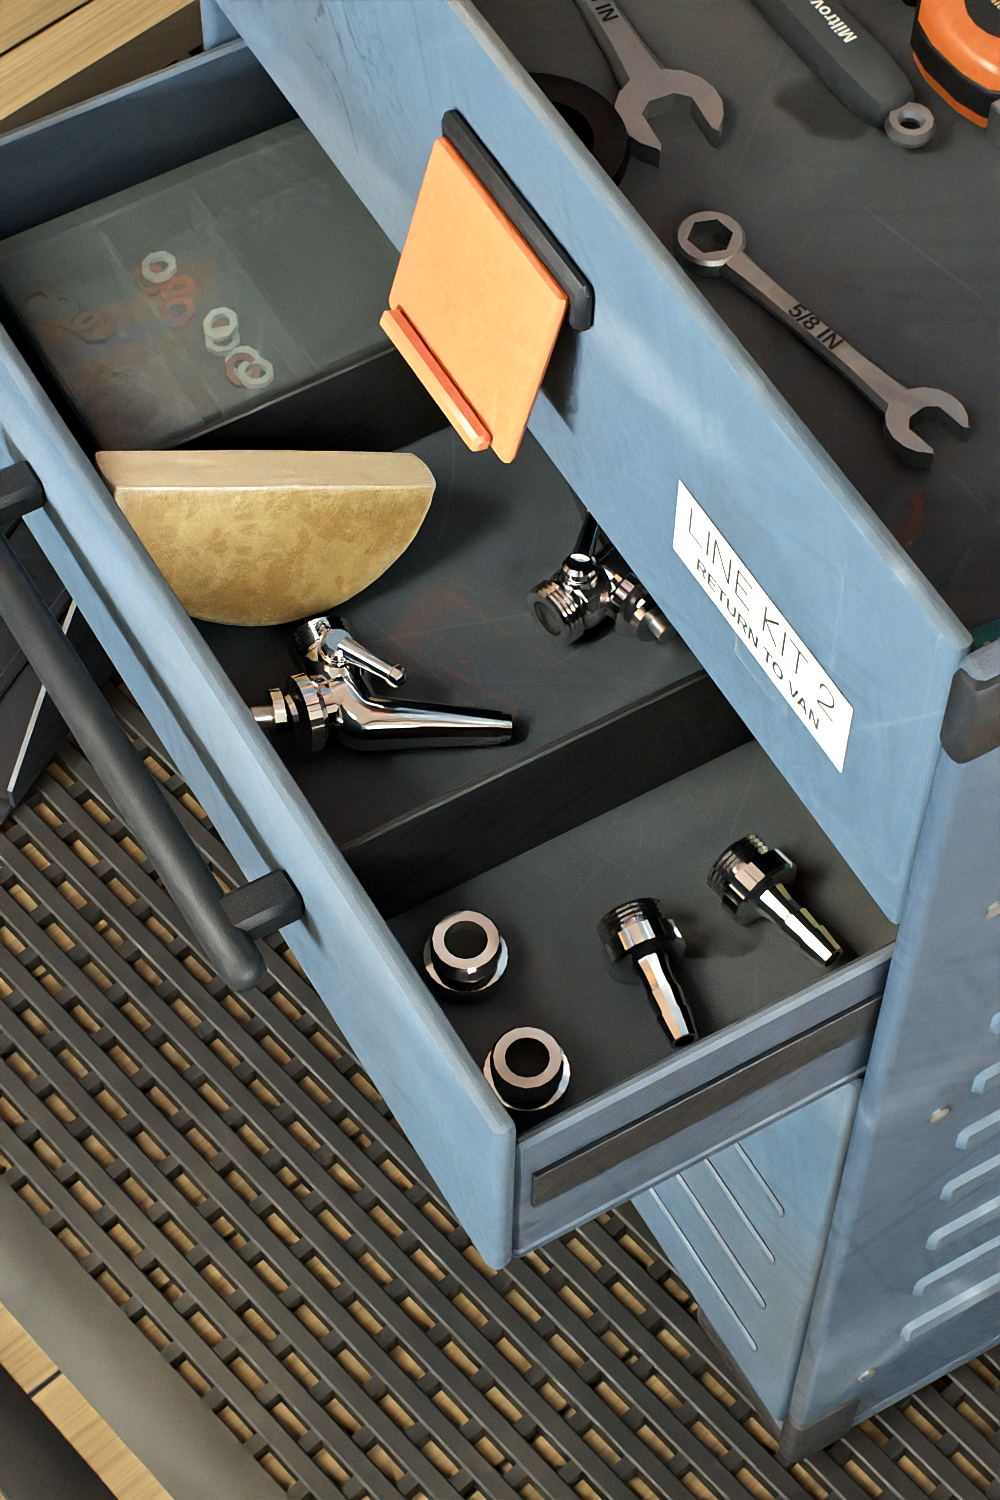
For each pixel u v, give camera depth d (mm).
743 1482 1613
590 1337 1641
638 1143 1202
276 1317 1645
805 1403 1525
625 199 1125
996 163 1353
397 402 1401
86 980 1745
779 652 1153
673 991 1264
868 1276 1424
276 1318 1645
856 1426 1618
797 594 1118
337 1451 1608
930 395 1277
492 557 1398
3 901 1770
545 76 1350
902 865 1140
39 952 1754
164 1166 1690
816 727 1153
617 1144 1192
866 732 1116
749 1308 1536
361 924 1181
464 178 1197
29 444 1332
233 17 1394
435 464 1424
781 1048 1205
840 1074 1263
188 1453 1609
